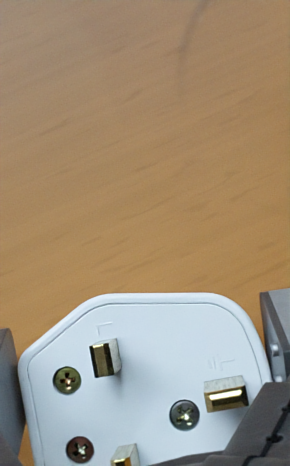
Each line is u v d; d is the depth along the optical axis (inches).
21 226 9.36
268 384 6.01
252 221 9.23
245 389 7.48
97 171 9.34
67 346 8.40
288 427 5.45
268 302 8.06
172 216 9.28
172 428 8.31
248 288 9.20
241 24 9.32
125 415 8.34
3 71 9.44
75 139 9.37
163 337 8.36
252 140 9.26
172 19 9.37
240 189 9.25
